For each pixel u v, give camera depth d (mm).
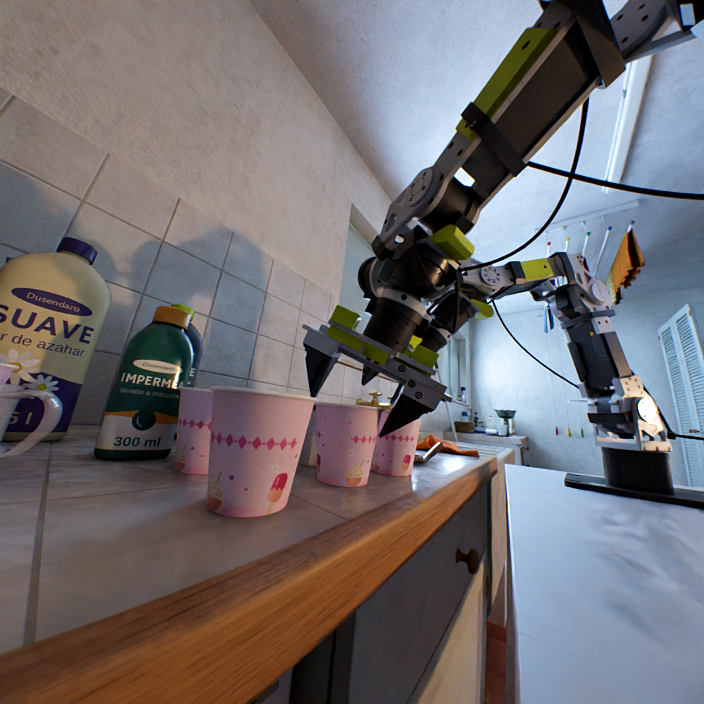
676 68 840
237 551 120
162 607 77
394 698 201
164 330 293
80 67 457
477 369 3231
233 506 158
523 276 420
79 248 316
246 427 164
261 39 858
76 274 307
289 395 174
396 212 288
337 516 176
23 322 264
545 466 2538
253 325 755
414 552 199
